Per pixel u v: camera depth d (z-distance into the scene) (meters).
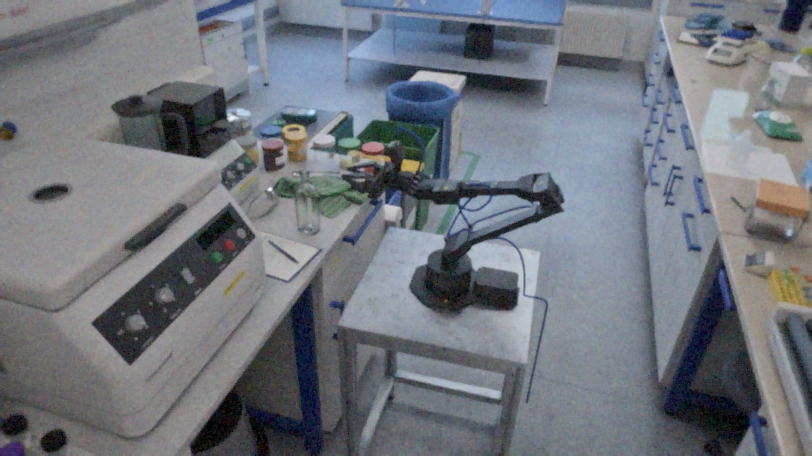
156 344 0.968
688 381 2.089
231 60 4.636
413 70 5.693
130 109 1.351
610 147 4.267
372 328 1.439
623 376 2.358
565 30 5.746
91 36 1.507
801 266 1.507
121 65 1.624
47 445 0.861
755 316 1.333
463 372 2.354
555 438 2.095
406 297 1.545
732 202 1.786
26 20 1.310
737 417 2.197
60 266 0.880
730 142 2.176
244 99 4.899
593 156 4.127
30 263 0.885
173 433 1.023
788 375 1.122
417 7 4.890
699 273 1.921
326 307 1.668
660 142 3.097
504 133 4.434
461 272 1.510
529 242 3.171
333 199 1.706
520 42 5.826
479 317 1.485
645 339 2.546
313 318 1.681
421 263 1.676
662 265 2.528
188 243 1.088
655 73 3.970
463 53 5.439
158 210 1.037
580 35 5.723
